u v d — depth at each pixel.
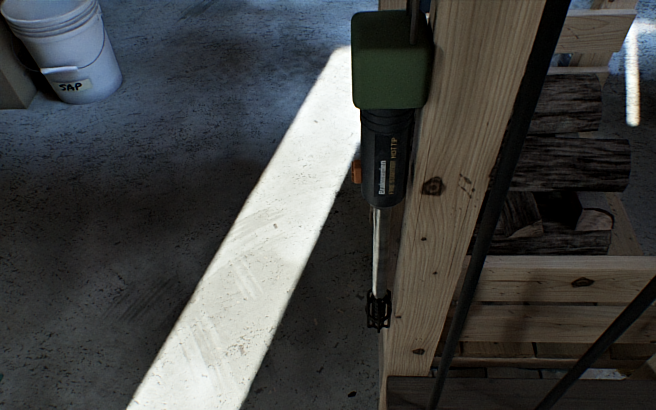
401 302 0.610
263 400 1.215
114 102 1.945
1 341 1.339
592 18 0.957
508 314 0.717
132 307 1.387
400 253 0.567
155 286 1.425
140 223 1.569
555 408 0.754
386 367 0.800
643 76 1.915
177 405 1.216
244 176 1.676
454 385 0.781
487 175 0.431
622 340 0.763
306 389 1.227
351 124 1.813
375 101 0.358
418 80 0.343
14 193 1.669
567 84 0.942
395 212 1.003
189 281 1.431
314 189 1.628
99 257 1.495
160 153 1.760
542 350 0.815
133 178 1.690
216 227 1.547
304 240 1.504
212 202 1.611
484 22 0.320
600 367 0.846
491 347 0.822
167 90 1.978
